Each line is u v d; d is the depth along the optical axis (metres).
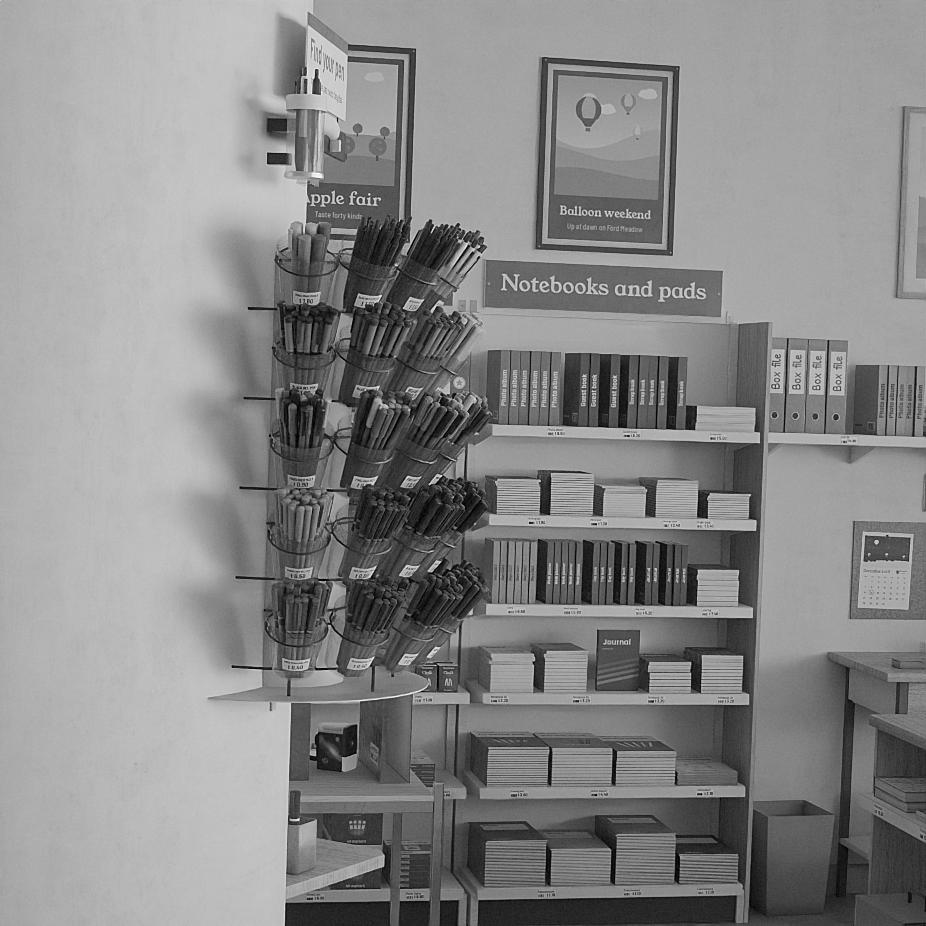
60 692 2.646
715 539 7.248
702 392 7.215
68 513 2.639
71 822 2.661
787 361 7.031
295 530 2.711
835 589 7.391
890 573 7.419
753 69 7.245
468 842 7.079
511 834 6.907
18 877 2.638
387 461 2.781
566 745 6.901
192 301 2.728
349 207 6.984
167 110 2.684
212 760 2.800
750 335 7.090
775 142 7.273
